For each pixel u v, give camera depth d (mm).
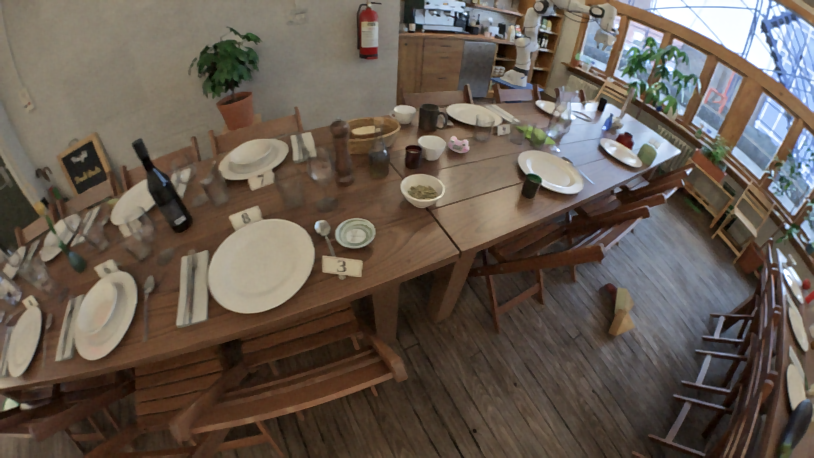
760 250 1307
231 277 548
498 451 866
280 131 1138
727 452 241
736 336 1033
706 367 878
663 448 700
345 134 691
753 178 1483
